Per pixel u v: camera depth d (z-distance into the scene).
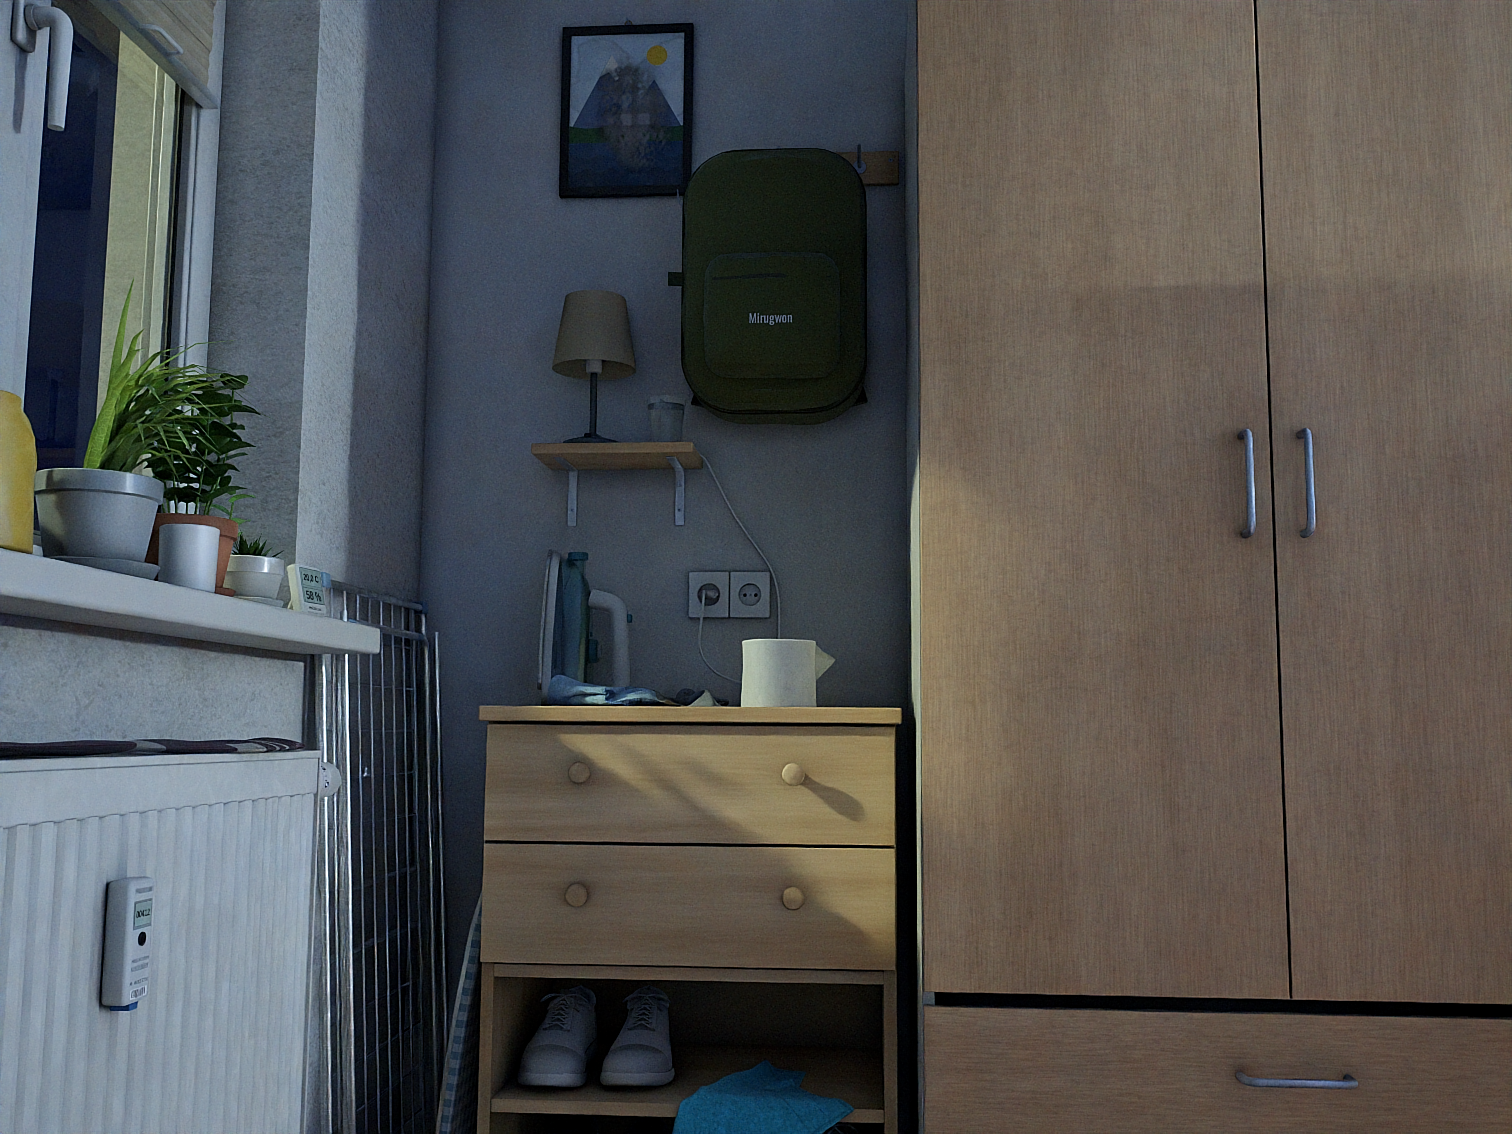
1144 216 1.850
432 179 2.554
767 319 2.226
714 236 2.295
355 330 2.168
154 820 1.288
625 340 2.384
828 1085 2.049
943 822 1.780
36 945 1.105
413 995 2.393
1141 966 1.740
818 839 1.949
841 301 2.272
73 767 1.155
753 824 1.958
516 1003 2.106
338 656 1.991
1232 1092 1.717
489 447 2.495
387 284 2.313
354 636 1.845
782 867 1.948
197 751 1.401
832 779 1.957
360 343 2.189
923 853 1.778
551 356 2.505
